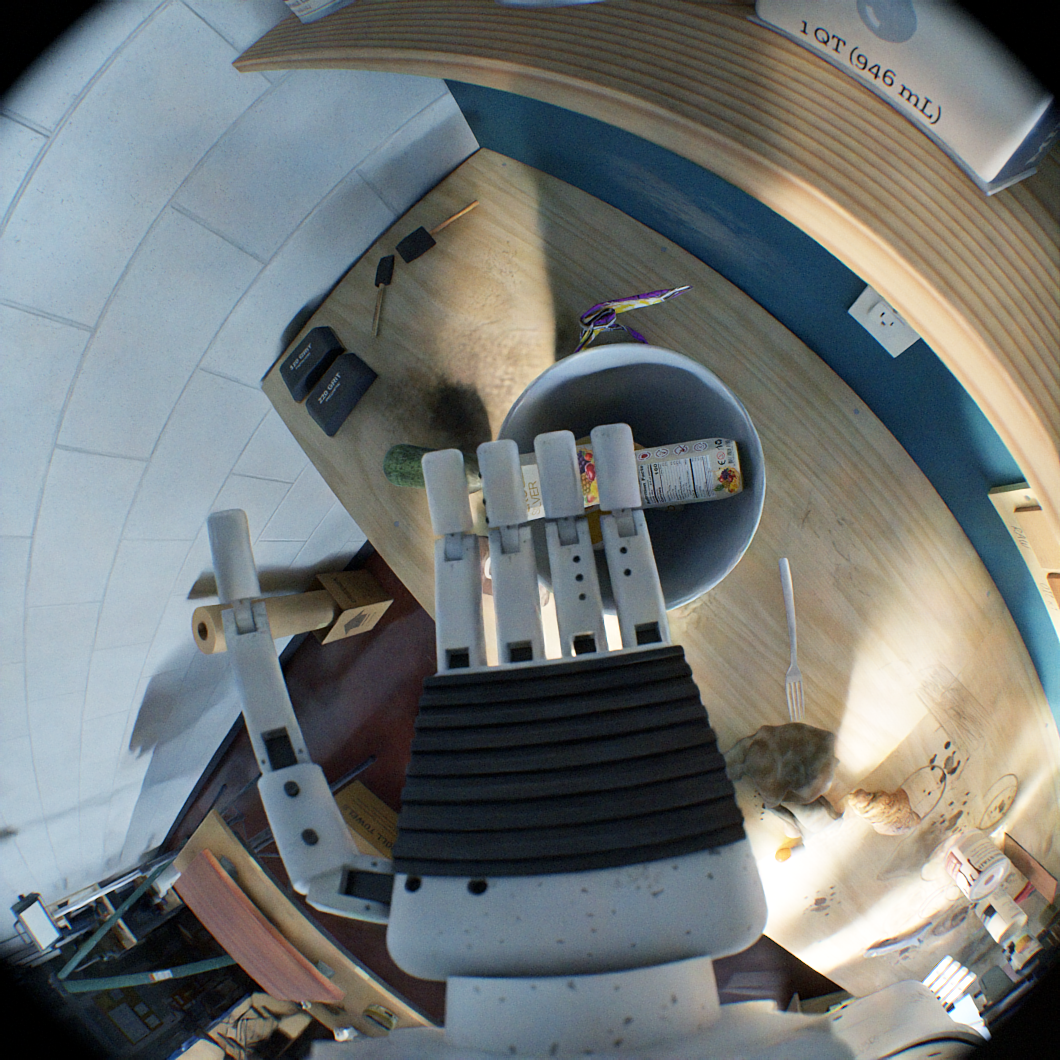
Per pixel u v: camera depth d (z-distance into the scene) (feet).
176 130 0.755
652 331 1.595
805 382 1.428
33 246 0.597
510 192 1.774
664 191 1.289
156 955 10.673
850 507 1.378
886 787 1.258
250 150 1.076
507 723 0.322
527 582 0.458
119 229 0.892
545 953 0.171
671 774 0.257
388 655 5.155
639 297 1.308
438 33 0.342
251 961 2.468
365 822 4.661
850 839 1.283
